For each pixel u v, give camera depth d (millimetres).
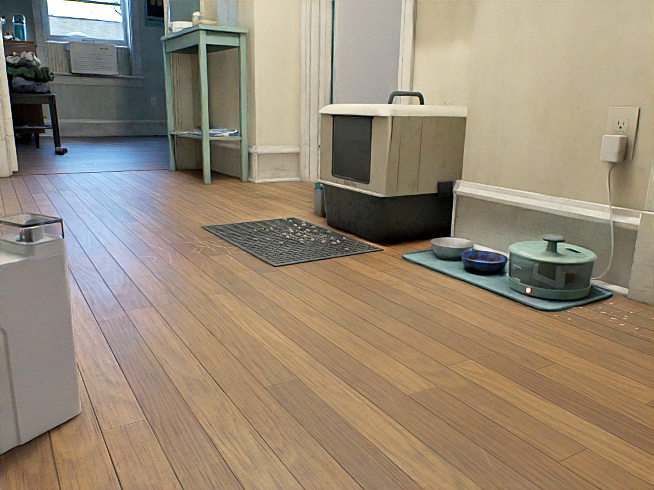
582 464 653
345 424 726
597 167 1292
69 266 1394
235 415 741
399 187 1642
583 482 622
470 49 1947
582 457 667
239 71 2850
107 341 962
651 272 1186
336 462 648
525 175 1468
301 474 625
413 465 645
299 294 1222
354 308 1144
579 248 1292
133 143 5616
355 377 852
